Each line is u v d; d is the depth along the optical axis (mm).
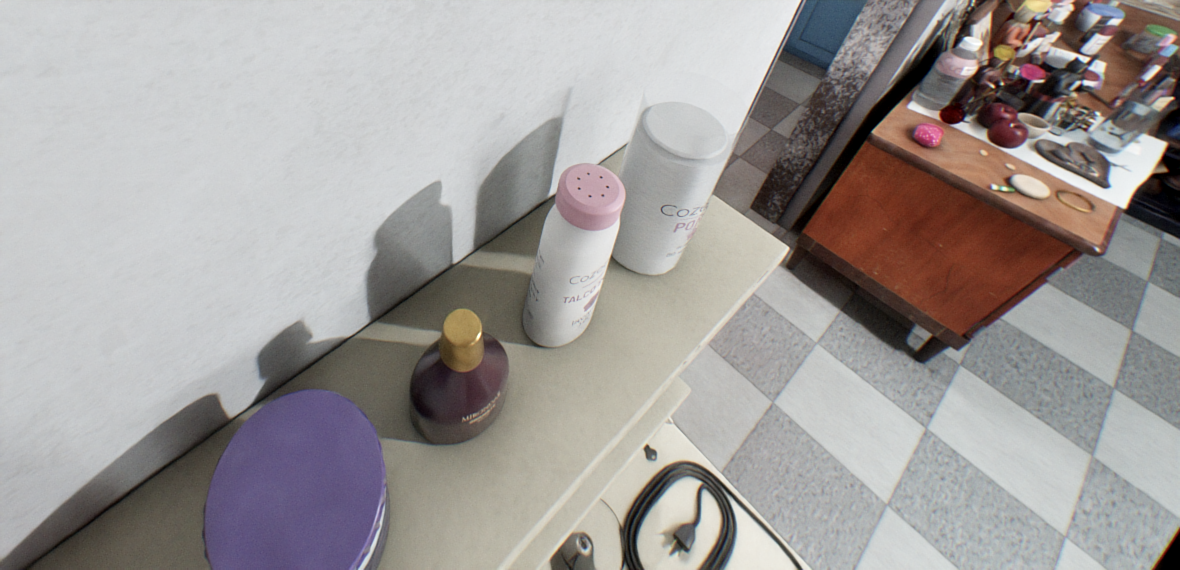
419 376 306
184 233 232
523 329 368
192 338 270
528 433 319
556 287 315
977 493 1494
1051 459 1556
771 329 1842
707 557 843
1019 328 1847
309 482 251
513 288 392
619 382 340
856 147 2179
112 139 191
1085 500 1481
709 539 859
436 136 312
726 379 1717
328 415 273
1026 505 1474
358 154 277
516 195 417
